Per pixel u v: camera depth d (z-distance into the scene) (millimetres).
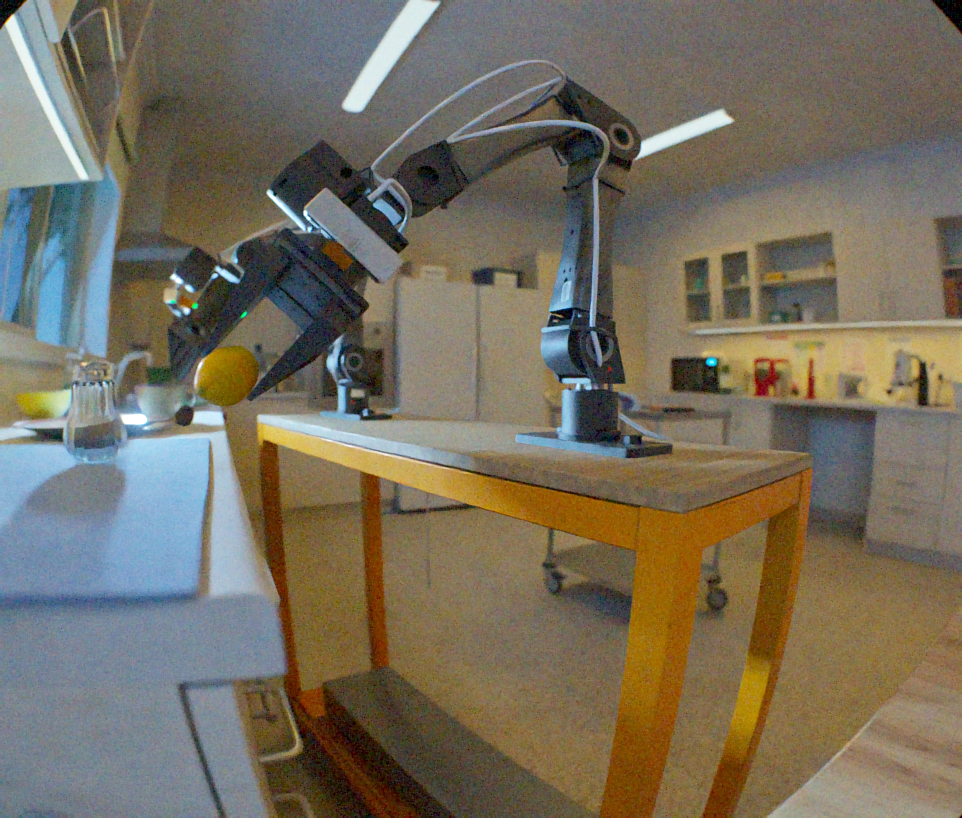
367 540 1370
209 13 1678
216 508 269
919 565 2245
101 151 840
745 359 4063
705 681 1541
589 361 568
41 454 409
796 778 966
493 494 526
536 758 1219
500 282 4291
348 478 3803
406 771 857
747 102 2516
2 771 109
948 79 1547
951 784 151
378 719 1032
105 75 788
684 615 376
